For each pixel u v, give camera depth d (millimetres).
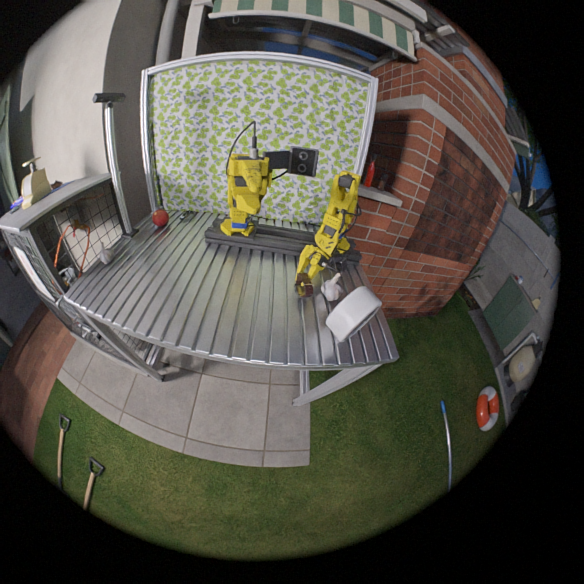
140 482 259
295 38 762
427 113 413
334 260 416
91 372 741
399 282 1079
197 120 550
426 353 993
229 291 446
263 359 298
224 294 422
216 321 359
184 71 415
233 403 828
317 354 308
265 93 473
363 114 458
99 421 491
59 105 304
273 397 874
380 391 830
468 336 979
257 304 420
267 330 352
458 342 963
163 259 505
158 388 822
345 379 416
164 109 515
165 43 410
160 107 508
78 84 273
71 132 424
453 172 537
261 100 492
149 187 711
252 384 940
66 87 253
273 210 759
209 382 922
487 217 576
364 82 374
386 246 918
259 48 1135
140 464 370
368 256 977
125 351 561
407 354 1028
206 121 552
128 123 584
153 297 393
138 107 598
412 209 747
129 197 769
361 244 933
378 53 615
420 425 494
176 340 310
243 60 388
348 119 485
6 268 1051
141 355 948
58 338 813
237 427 705
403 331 1231
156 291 406
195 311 373
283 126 545
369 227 867
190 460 489
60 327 899
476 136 320
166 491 266
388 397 775
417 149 552
